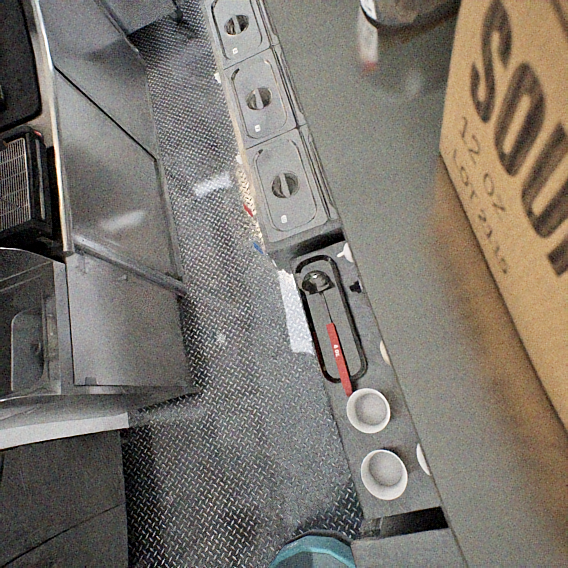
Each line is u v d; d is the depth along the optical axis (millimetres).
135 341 1682
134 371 1610
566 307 181
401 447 958
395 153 317
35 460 1555
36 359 1471
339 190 323
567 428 236
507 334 261
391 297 288
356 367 1034
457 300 275
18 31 1766
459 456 251
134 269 1825
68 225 1444
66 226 1438
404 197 306
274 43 1326
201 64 2689
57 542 1562
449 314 274
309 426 1874
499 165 202
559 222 162
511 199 201
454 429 256
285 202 1165
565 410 227
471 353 264
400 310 284
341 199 320
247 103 1305
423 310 280
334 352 1038
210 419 2019
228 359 2077
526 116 162
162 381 1770
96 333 1477
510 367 256
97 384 1387
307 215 1134
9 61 1739
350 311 1078
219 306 2174
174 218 2418
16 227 1347
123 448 2113
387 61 342
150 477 2029
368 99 337
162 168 2520
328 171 330
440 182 301
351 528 1718
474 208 264
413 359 273
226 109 2526
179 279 2238
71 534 1614
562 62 134
